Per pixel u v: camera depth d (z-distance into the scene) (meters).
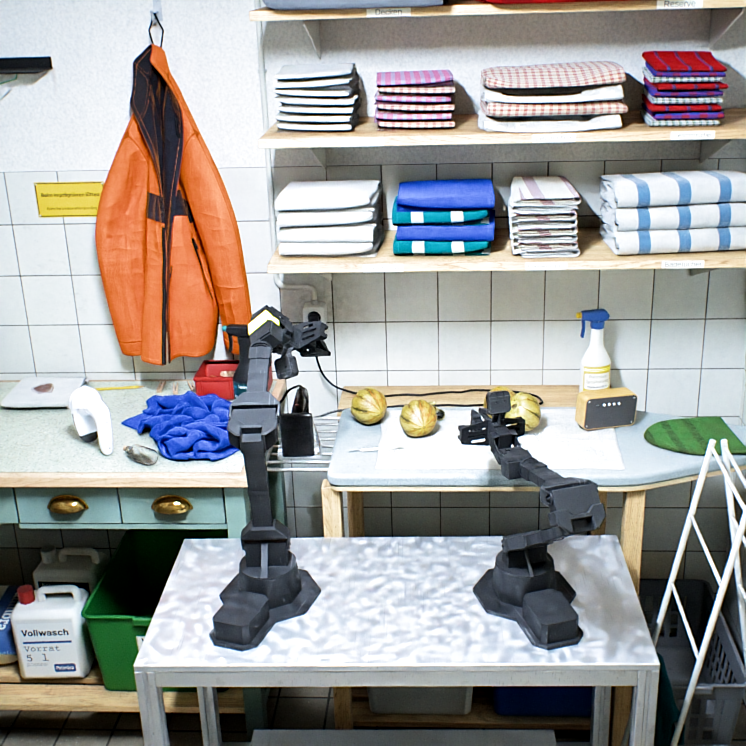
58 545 3.346
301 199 2.613
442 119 2.548
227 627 2.105
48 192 2.929
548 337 3.000
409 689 2.829
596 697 2.596
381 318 3.009
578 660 2.046
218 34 2.752
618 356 3.008
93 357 3.104
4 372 3.139
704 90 2.476
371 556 2.421
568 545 2.439
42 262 3.007
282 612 2.209
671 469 2.487
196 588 2.319
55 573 3.049
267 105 2.811
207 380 2.920
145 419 2.747
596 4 2.352
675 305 2.944
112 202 2.791
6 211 2.959
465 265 2.586
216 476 2.518
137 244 2.850
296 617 2.207
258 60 2.753
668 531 3.201
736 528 2.357
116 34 2.767
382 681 2.068
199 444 2.589
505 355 3.027
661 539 3.213
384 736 2.572
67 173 2.909
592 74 2.460
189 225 2.847
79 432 2.664
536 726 2.823
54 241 2.982
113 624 2.783
